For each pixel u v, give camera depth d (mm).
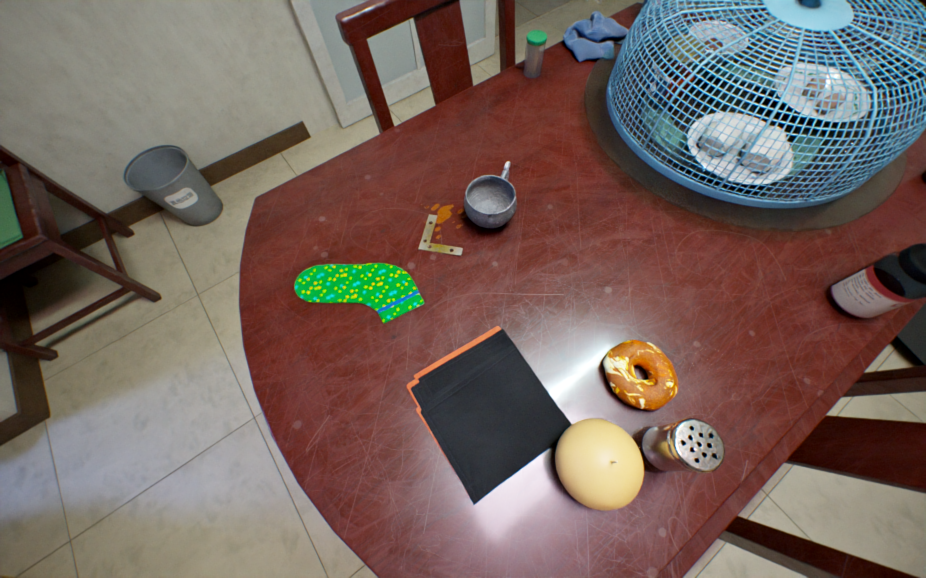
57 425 1250
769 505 1101
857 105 678
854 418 566
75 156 1342
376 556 438
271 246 638
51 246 1090
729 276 593
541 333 557
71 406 1277
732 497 485
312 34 1467
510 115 771
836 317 558
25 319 1410
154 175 1502
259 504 1132
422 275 606
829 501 1103
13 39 1065
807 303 569
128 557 1079
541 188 682
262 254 631
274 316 579
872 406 1219
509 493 464
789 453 506
